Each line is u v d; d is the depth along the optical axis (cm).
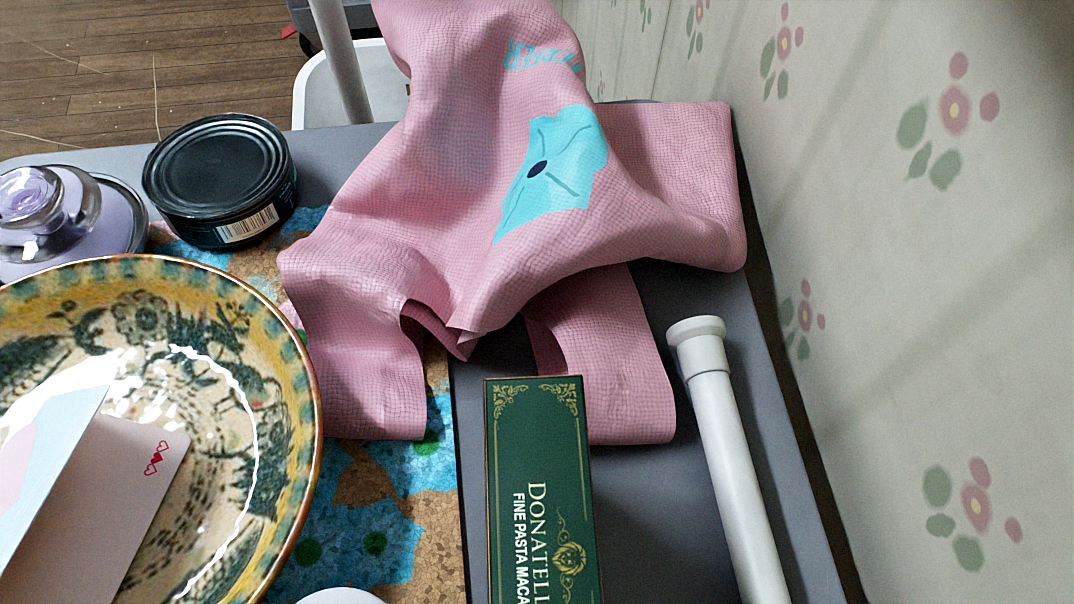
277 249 44.1
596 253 36.5
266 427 36.3
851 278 36.5
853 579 39.9
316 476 32.3
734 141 50.5
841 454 39.7
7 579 31.9
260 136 44.9
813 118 38.6
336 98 121.0
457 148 42.1
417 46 41.4
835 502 41.0
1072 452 23.5
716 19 51.3
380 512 36.7
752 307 43.1
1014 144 24.6
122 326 38.6
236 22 162.7
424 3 44.8
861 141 34.1
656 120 49.2
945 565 31.2
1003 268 25.7
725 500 35.4
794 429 45.6
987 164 26.0
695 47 56.5
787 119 41.7
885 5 31.0
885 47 31.4
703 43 54.6
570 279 42.0
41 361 37.7
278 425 36.0
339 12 49.8
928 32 28.4
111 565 32.7
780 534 36.8
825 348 40.2
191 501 34.7
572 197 36.6
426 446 38.4
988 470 27.7
